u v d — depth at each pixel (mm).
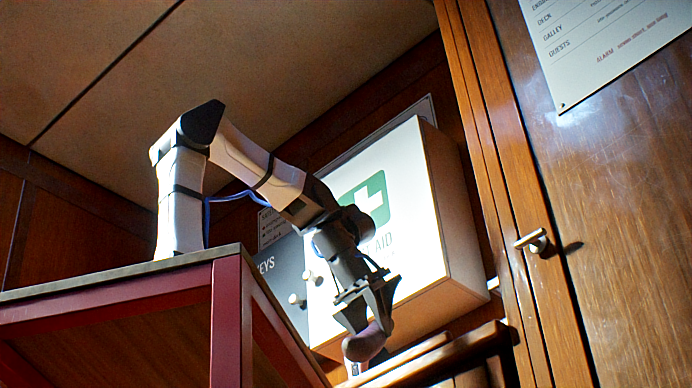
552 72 1268
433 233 1718
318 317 1858
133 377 1138
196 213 1296
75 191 2618
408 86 2262
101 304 960
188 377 1139
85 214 2603
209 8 2218
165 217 1280
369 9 2224
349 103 2428
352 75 2386
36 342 1074
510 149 1258
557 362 1028
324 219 1509
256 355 1098
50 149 2584
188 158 1344
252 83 2403
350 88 2420
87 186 2671
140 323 1041
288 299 2071
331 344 1816
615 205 1079
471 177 1914
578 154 1164
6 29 2256
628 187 1076
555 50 1284
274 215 2410
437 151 1902
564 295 1068
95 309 962
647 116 1103
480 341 1111
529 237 1121
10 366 1063
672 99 1084
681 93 1077
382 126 2233
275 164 1475
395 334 1792
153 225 2778
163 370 1125
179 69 2364
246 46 2309
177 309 1019
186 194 1305
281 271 2144
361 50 2322
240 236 2496
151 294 946
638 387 935
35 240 2418
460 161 1958
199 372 1129
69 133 2536
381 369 1220
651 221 1026
